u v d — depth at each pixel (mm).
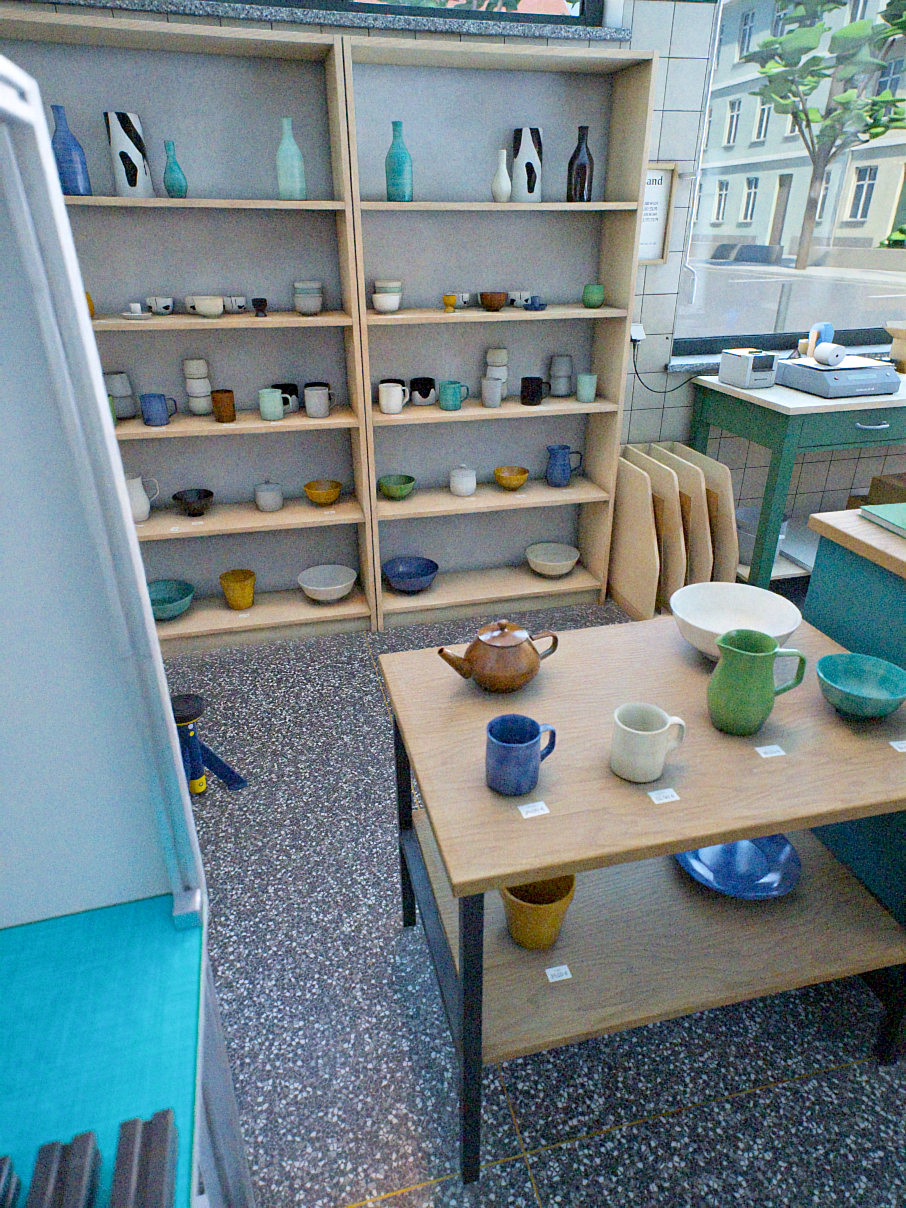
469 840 1081
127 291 2660
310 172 2644
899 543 1510
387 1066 1539
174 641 2972
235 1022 1623
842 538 1578
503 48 2383
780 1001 1668
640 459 3259
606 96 2776
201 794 2257
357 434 2844
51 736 778
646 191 2955
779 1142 1423
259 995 1678
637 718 1228
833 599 1652
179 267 2667
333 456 3080
